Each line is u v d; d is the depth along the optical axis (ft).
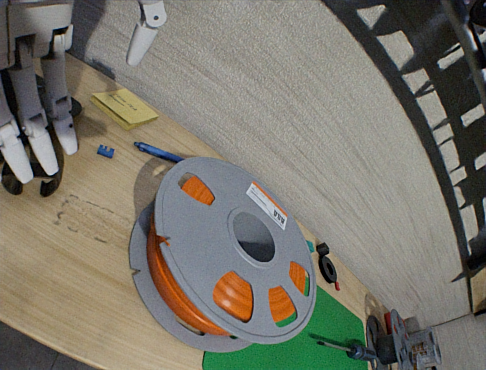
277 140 1.213
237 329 0.504
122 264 0.634
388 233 1.528
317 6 0.634
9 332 2.059
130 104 0.934
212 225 0.614
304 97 0.989
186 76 1.010
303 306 0.706
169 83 1.050
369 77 0.816
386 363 1.467
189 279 0.492
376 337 1.617
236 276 0.594
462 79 0.630
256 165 1.370
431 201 1.215
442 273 1.696
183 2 0.710
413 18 0.534
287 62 0.872
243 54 0.882
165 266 0.598
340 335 1.228
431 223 1.343
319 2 0.618
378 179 1.230
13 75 0.239
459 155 0.919
